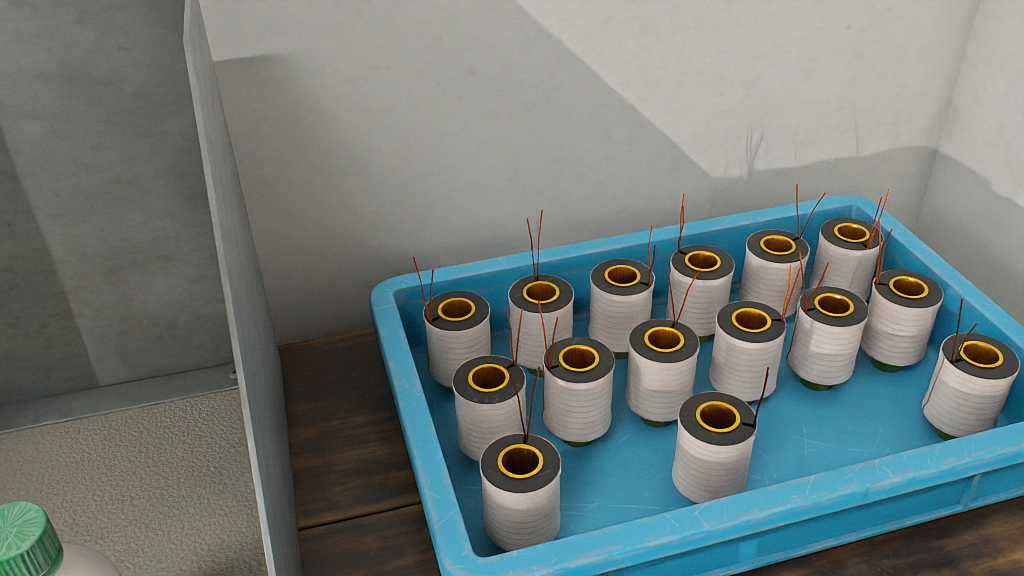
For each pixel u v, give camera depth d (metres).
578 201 0.689
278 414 0.522
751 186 0.724
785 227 0.658
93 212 0.536
